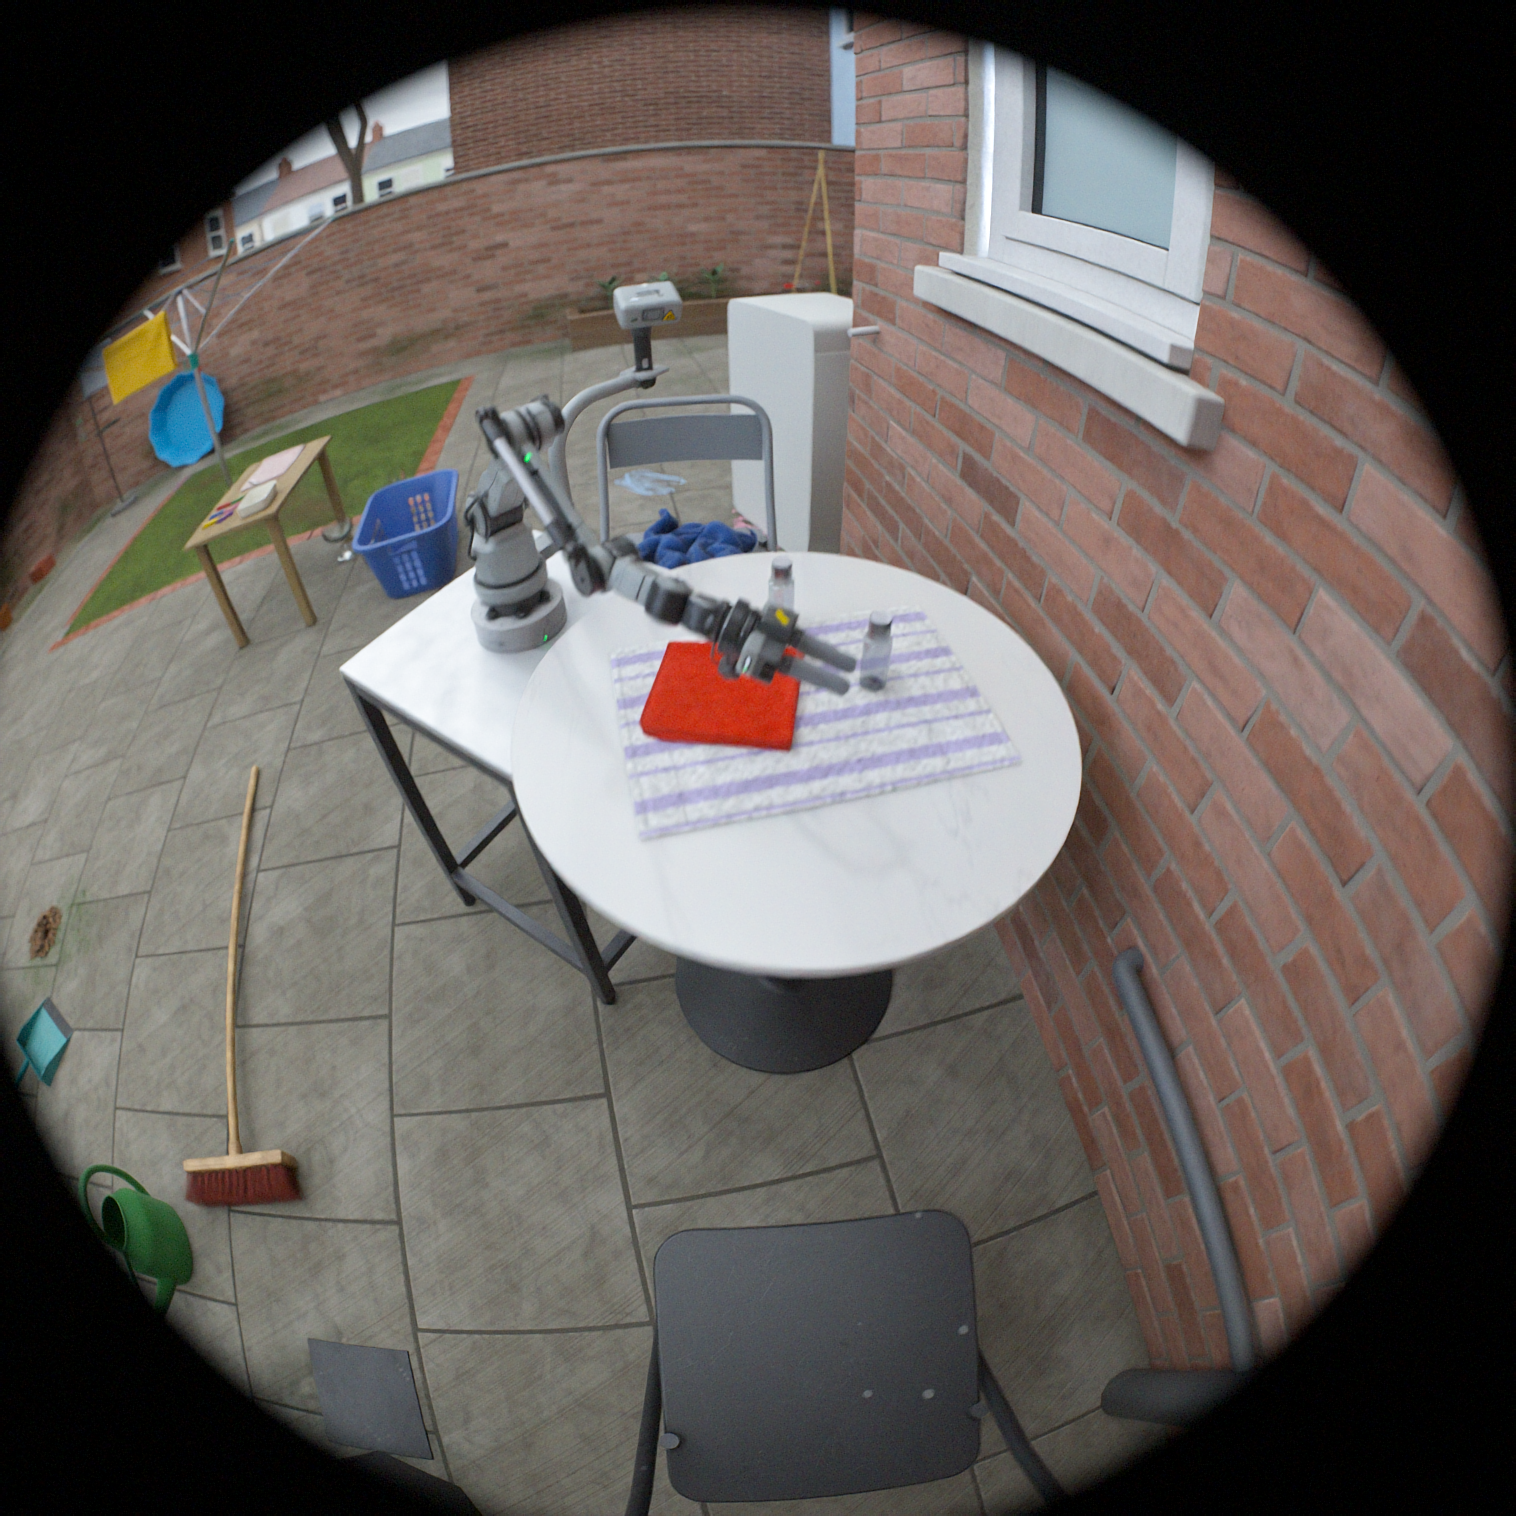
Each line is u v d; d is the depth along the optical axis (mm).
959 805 749
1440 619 347
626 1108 1220
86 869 1541
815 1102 1224
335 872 1566
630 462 1549
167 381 3859
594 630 961
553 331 4943
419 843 1625
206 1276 854
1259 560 573
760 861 708
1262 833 649
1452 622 331
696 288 4916
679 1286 646
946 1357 568
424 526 2724
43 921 1393
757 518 2488
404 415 3949
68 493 3772
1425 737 390
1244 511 576
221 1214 966
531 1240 1039
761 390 2074
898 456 1461
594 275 4632
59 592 3110
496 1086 1239
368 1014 1326
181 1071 1173
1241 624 629
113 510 3949
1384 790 453
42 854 1575
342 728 1904
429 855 1601
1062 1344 853
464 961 1419
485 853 1605
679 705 837
